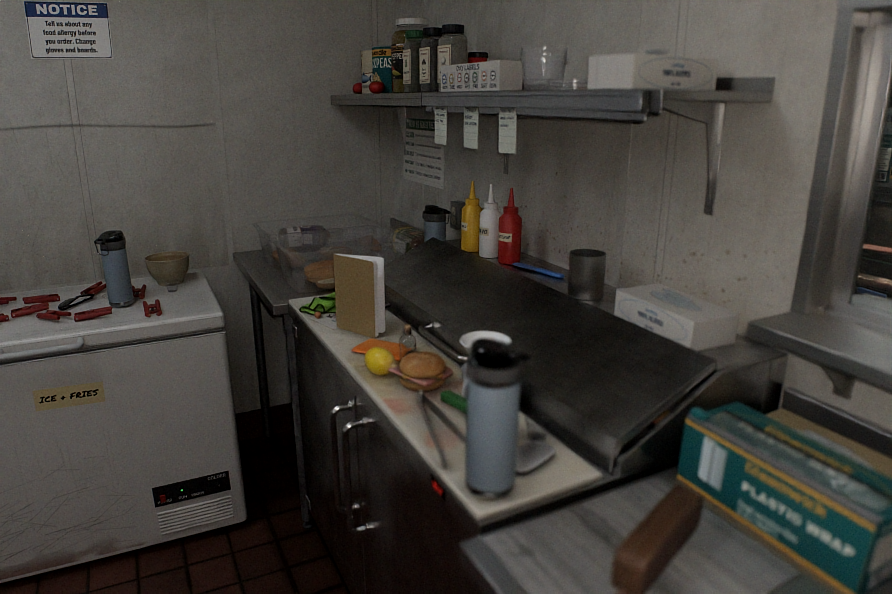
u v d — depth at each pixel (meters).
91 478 1.993
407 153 2.744
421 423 1.221
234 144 2.562
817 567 0.837
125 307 2.088
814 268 1.146
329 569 2.110
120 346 1.935
